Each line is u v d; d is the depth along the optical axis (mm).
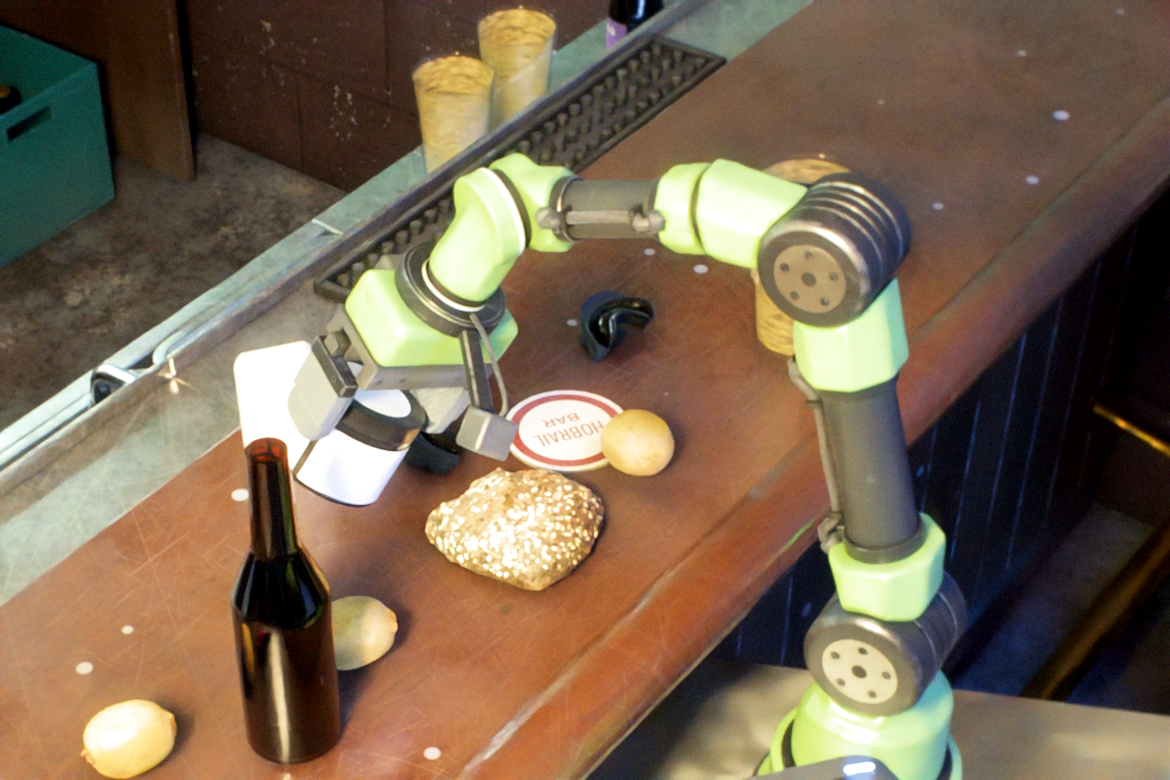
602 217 1215
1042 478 2871
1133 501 3132
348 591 1496
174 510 1564
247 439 1561
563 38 3332
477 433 1268
